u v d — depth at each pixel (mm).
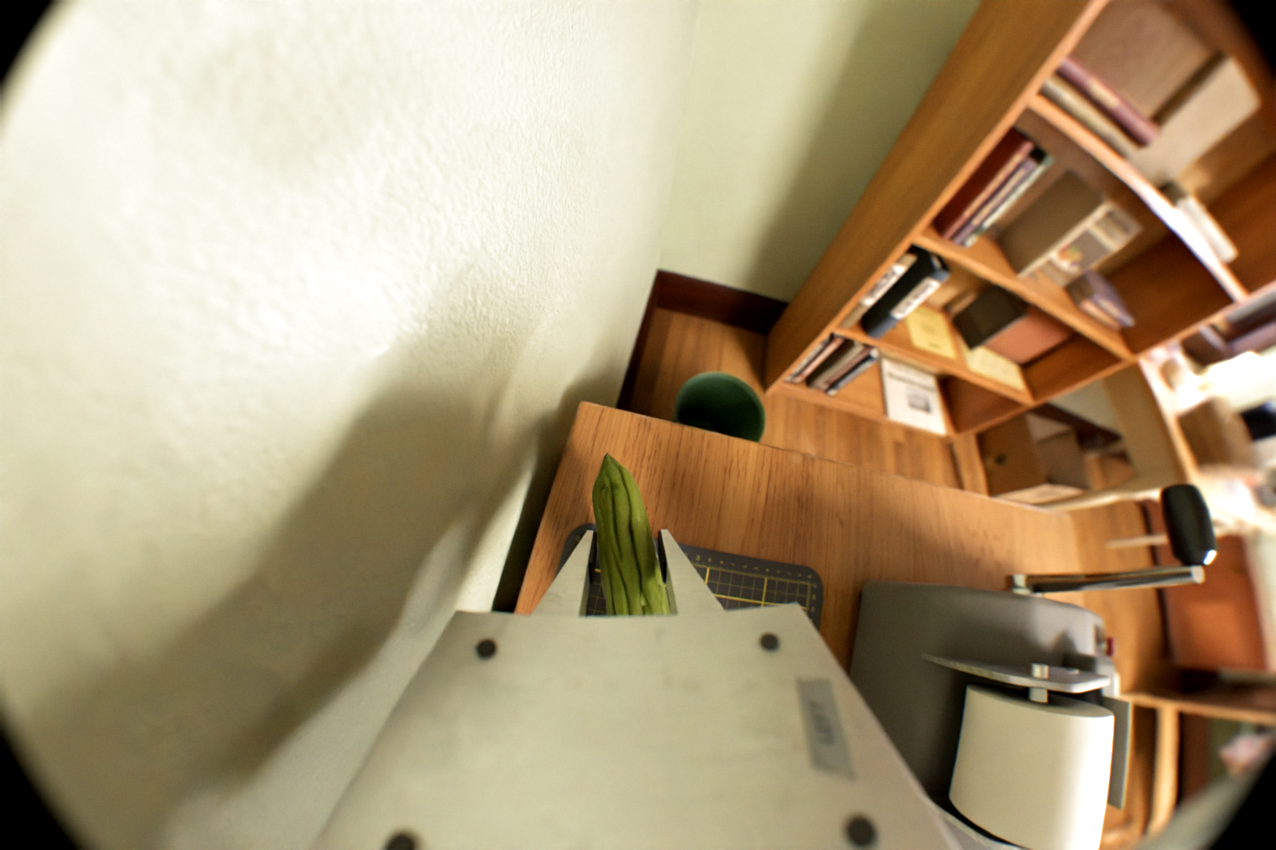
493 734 57
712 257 1056
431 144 80
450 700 64
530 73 109
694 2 380
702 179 813
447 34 65
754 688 71
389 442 101
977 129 338
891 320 726
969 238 505
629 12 175
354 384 81
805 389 1120
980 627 138
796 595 236
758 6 427
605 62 174
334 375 73
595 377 487
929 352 810
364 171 63
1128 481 514
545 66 117
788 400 1193
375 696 102
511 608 299
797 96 564
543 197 165
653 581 170
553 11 102
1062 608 131
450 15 62
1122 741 64
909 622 172
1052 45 192
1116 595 910
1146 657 761
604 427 285
